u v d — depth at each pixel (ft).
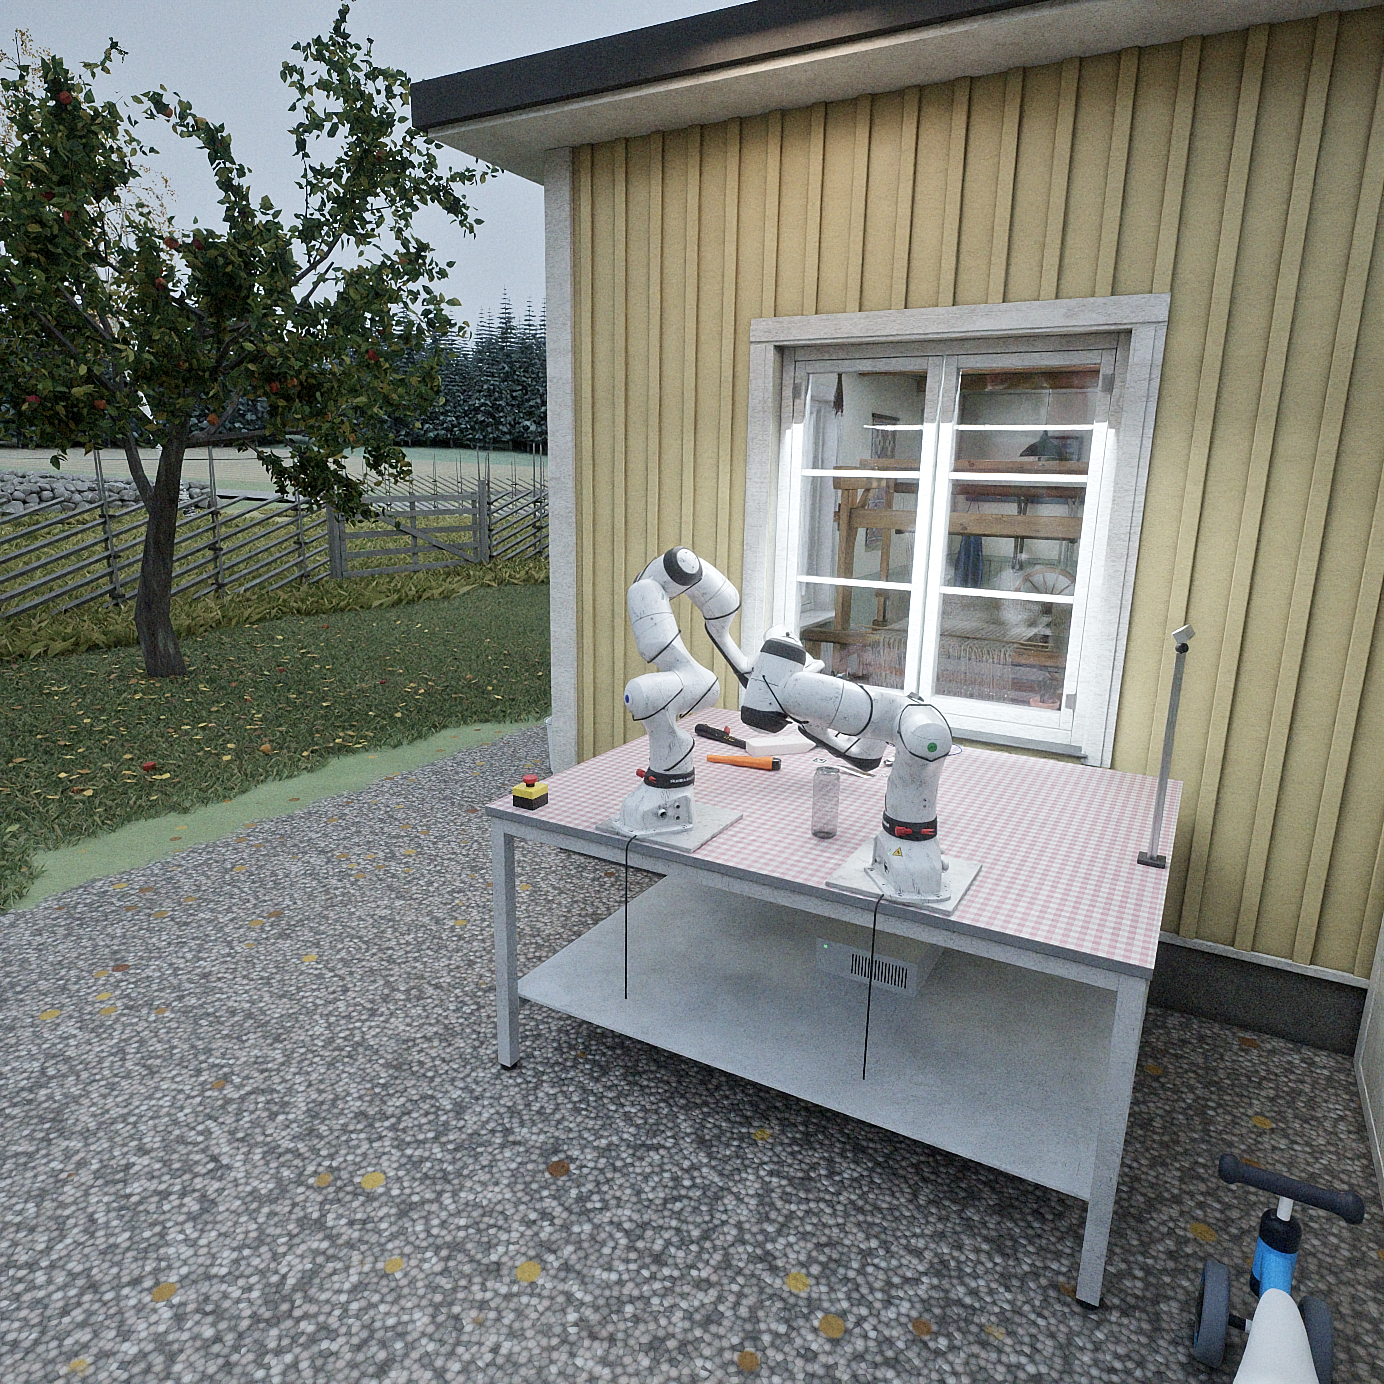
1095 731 9.850
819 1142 7.982
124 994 9.962
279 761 17.741
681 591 7.990
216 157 16.712
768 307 10.728
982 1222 7.165
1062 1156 6.802
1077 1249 6.934
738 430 11.255
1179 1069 9.067
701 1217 7.157
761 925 10.151
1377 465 8.326
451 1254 6.776
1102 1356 6.095
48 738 18.633
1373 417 8.275
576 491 12.570
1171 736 7.073
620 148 11.249
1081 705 10.157
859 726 6.529
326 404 20.084
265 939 11.162
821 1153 7.854
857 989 8.937
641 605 7.676
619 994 8.769
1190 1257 6.883
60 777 16.391
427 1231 6.974
